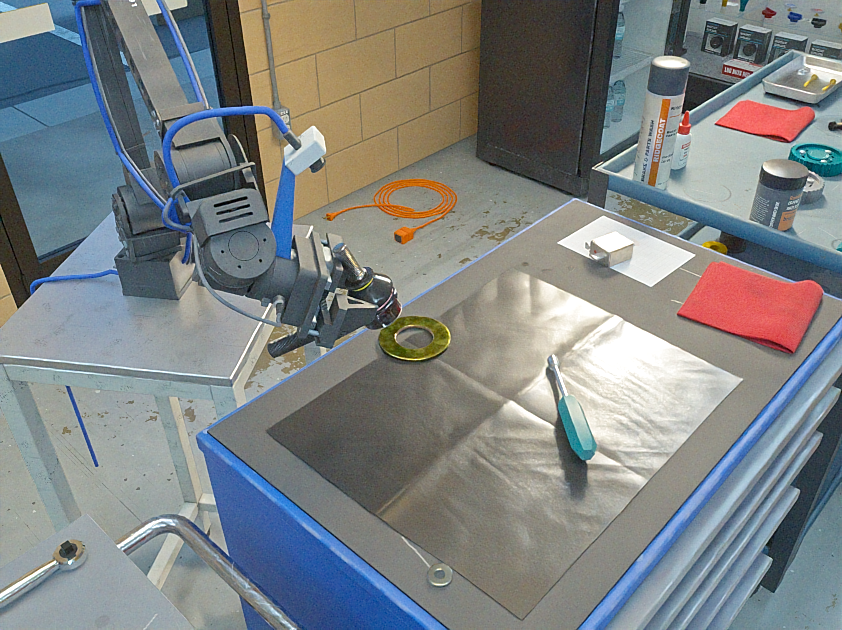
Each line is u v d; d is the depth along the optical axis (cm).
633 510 86.3
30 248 237.8
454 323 113.2
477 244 298.1
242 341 111.5
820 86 187.2
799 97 180.1
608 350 108.1
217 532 193.1
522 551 82.1
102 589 81.3
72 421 224.3
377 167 336.8
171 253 117.8
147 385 108.7
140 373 107.3
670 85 136.2
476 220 312.4
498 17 309.2
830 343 109.8
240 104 272.6
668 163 145.6
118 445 216.7
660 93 137.5
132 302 119.3
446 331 110.9
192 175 73.4
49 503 128.4
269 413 98.9
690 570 95.0
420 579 79.6
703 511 90.4
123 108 104.9
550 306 116.3
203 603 177.5
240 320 115.4
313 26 282.1
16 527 194.8
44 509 199.2
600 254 124.4
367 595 83.1
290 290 76.2
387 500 87.3
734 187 149.7
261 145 286.3
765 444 98.7
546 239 131.5
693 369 104.8
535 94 313.6
